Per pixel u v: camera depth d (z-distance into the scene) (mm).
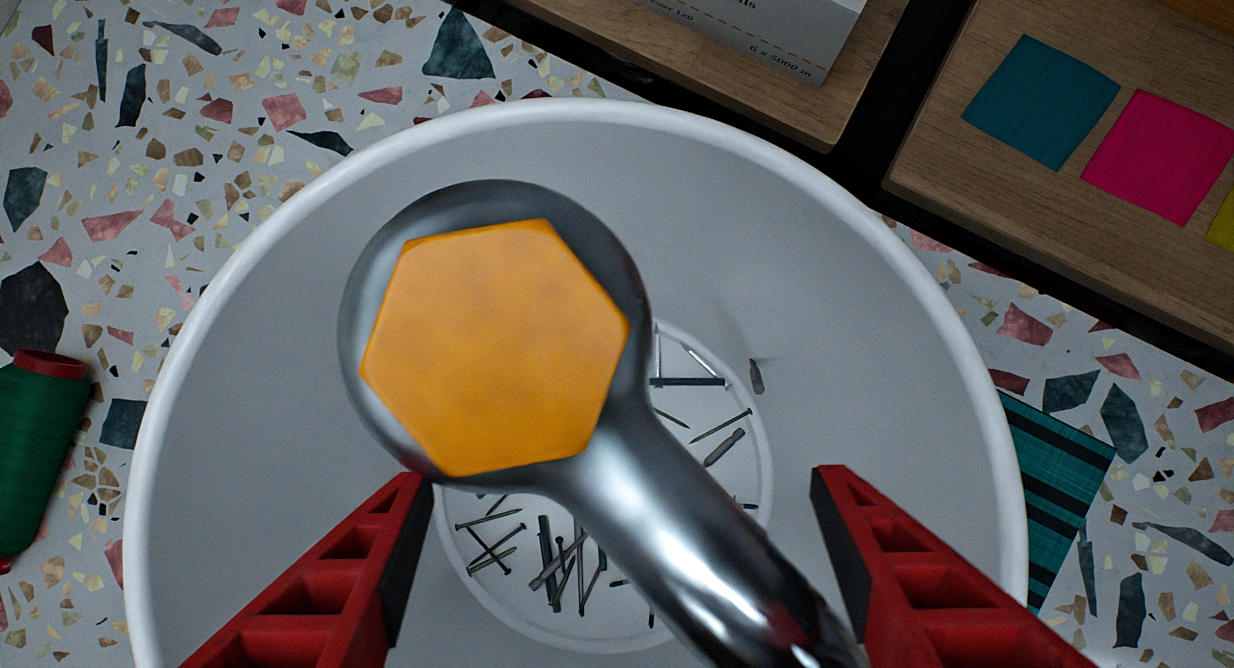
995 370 644
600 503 125
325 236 328
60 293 692
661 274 514
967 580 111
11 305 693
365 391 124
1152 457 631
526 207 124
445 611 575
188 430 315
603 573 638
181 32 708
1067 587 626
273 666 108
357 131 691
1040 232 705
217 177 694
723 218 369
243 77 701
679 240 430
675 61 737
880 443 390
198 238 690
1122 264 699
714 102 835
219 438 339
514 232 110
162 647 295
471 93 688
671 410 647
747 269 418
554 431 112
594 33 748
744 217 354
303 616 108
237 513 360
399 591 122
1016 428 637
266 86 699
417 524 134
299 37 701
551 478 127
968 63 722
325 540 125
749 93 731
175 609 308
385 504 136
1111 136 709
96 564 669
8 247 698
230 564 351
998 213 709
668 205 381
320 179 302
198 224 691
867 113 1585
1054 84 716
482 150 322
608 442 124
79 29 713
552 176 360
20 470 630
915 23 1380
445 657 517
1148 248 699
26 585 670
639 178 355
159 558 303
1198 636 618
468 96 688
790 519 574
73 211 698
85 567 669
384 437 126
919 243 656
